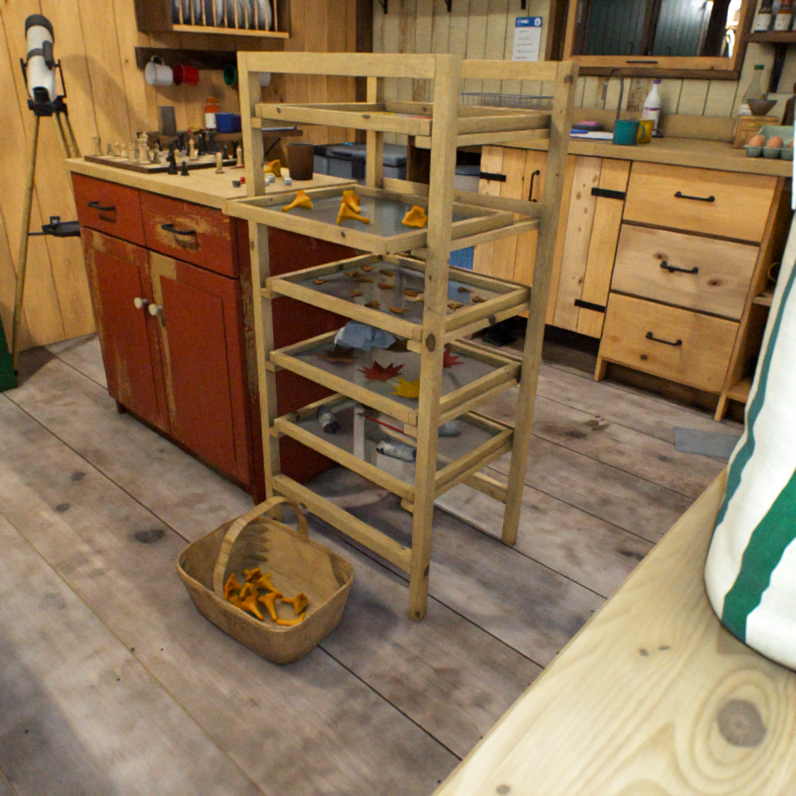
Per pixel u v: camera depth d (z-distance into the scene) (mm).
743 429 2389
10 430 2228
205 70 3047
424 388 1267
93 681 1338
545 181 1374
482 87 3314
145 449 2145
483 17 3192
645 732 384
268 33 2946
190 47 2963
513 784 353
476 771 359
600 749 373
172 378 1945
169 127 2792
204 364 1795
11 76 2496
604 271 2535
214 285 1649
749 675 423
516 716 391
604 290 2559
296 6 3290
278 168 1788
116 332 2107
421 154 3068
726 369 2341
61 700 1296
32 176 2333
